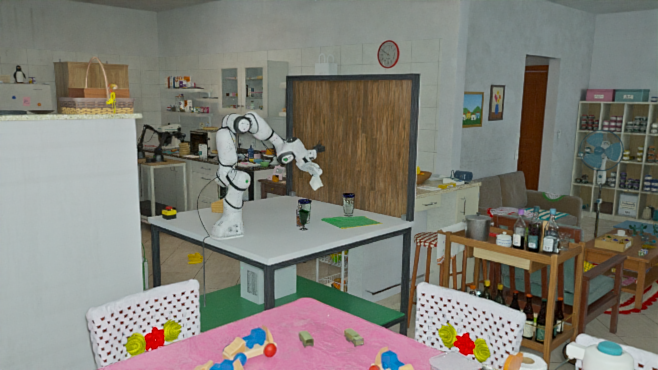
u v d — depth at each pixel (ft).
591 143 19.276
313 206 13.524
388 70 17.208
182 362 6.406
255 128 10.558
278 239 10.458
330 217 12.360
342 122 13.296
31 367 8.464
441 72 15.868
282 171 19.531
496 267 13.004
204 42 24.231
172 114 25.152
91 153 8.649
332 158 13.676
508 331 6.335
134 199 9.252
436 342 7.086
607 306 12.739
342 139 13.361
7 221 7.950
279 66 20.202
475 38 18.903
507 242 11.132
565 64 24.287
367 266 13.907
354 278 14.020
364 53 17.821
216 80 23.910
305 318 7.682
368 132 12.752
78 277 8.772
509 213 17.243
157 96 27.423
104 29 25.202
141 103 26.888
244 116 10.251
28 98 21.291
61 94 23.684
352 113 13.034
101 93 8.629
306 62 19.788
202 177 22.001
